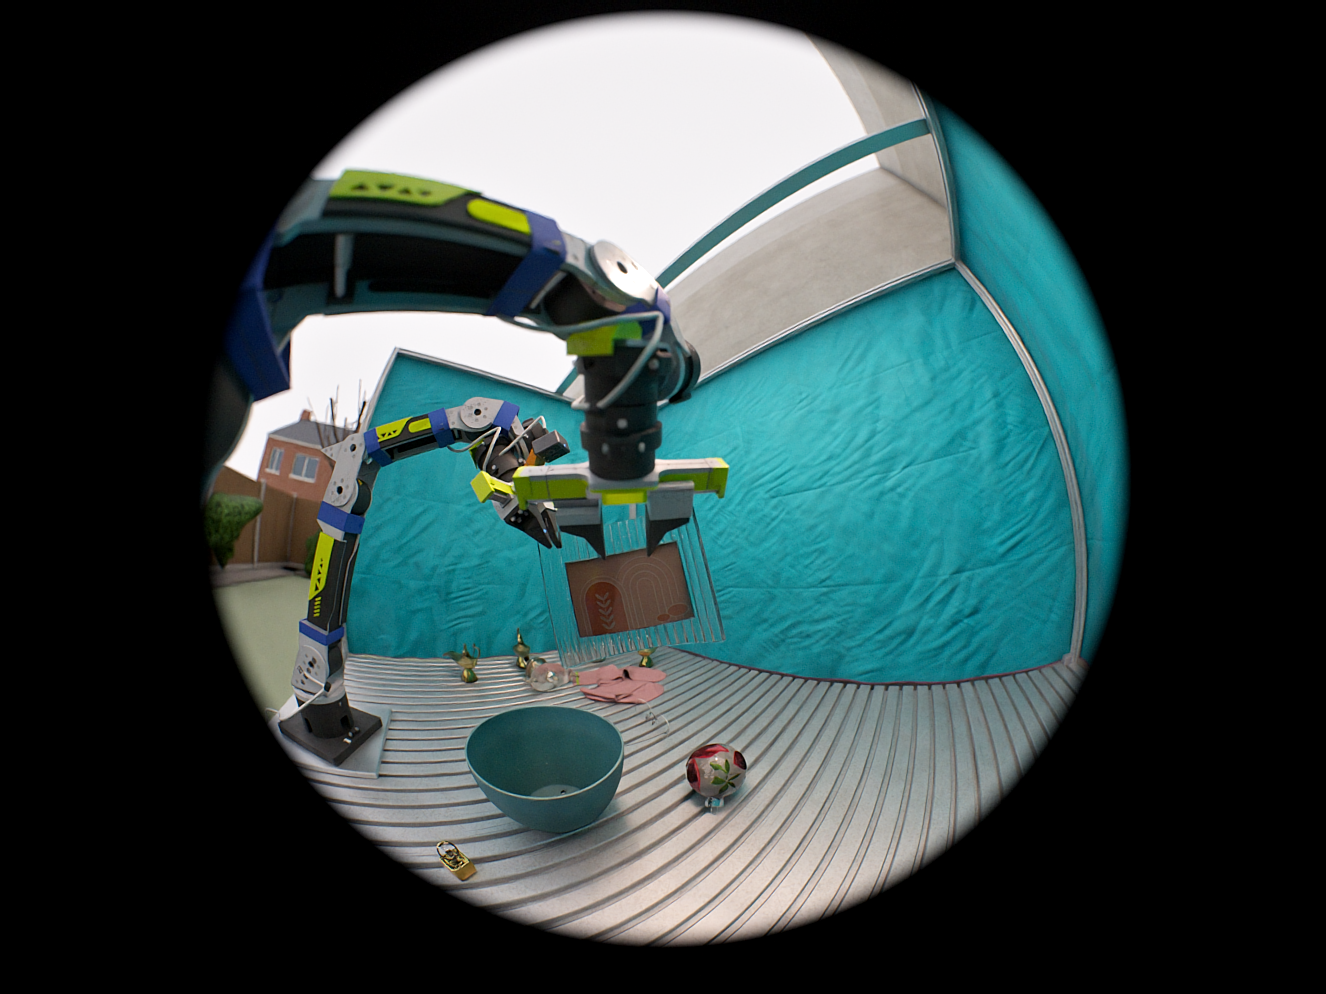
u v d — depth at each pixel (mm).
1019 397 211
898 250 438
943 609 301
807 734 278
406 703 251
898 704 269
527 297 132
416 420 279
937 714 182
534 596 741
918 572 365
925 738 152
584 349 151
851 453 515
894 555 411
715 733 333
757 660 585
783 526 620
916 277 362
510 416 363
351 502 204
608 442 171
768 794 172
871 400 490
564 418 967
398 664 369
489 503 715
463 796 119
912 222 377
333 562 167
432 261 85
